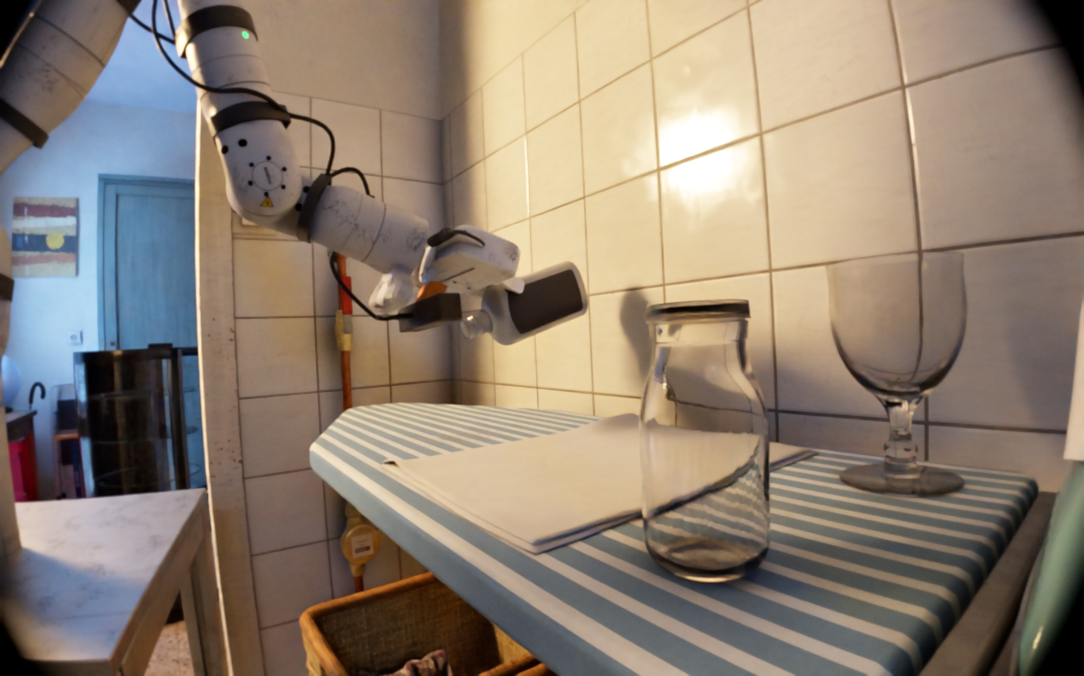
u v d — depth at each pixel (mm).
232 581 924
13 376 2206
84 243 2776
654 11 670
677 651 177
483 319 638
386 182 1131
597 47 765
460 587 275
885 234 459
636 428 585
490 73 1027
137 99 2839
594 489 369
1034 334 364
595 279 789
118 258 2583
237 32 463
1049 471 353
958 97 398
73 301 2740
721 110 597
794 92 522
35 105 382
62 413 2651
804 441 532
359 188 1096
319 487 1033
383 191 1127
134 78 2598
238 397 953
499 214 1009
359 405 1085
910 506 295
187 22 448
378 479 430
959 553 225
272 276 994
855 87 470
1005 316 381
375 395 1106
